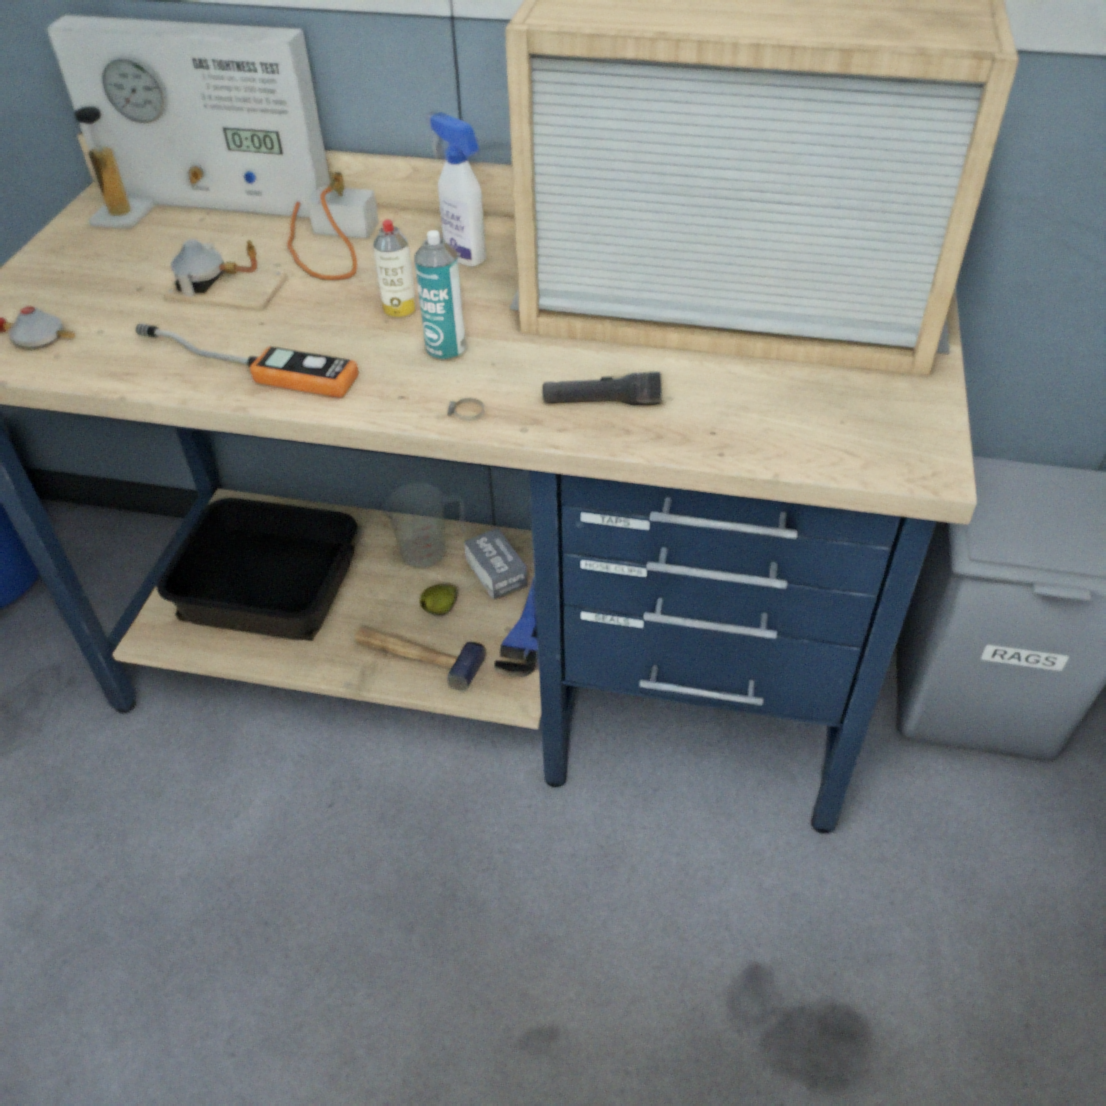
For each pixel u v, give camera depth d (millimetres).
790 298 1502
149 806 2074
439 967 1842
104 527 2627
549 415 1468
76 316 1661
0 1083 1719
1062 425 1948
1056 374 1877
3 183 2048
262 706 2238
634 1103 1683
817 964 1834
